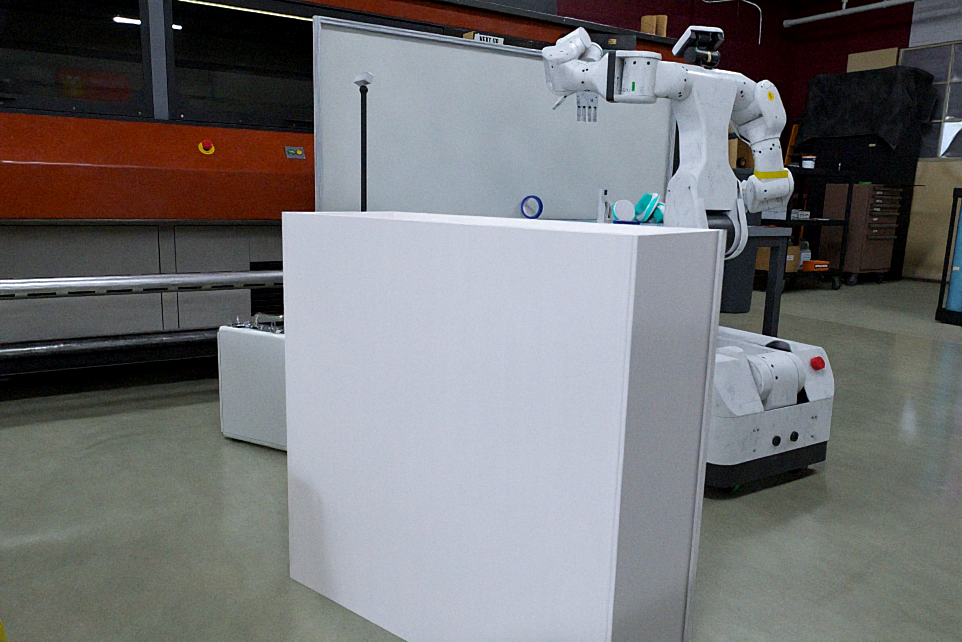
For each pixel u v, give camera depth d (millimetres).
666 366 1081
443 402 1203
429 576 1277
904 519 1914
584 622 1083
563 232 1020
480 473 1173
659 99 3437
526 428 1104
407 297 1223
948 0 7453
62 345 2787
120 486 1975
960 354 4056
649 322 1014
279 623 1379
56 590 1467
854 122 7675
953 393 3211
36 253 2840
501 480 1147
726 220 2220
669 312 1063
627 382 988
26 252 2822
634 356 991
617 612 1063
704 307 1169
